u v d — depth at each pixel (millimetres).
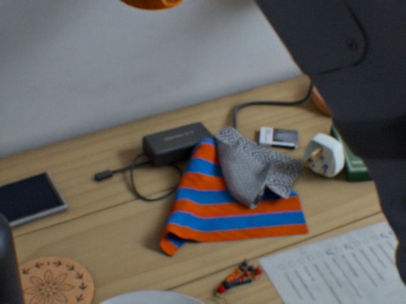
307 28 256
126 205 988
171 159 1040
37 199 977
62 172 1030
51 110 1046
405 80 236
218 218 974
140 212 980
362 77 248
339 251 942
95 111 1082
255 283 901
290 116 1139
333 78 267
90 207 983
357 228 974
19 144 1056
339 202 1007
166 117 1126
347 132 281
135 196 1001
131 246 936
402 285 906
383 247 950
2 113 1012
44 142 1074
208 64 1125
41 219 964
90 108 1075
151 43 1054
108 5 986
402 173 267
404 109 242
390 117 249
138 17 1018
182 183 1003
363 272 919
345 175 1042
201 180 1008
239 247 942
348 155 1049
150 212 981
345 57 247
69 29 981
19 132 1044
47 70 1004
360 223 980
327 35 247
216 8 1069
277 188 1009
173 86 1120
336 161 1016
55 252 924
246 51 1143
